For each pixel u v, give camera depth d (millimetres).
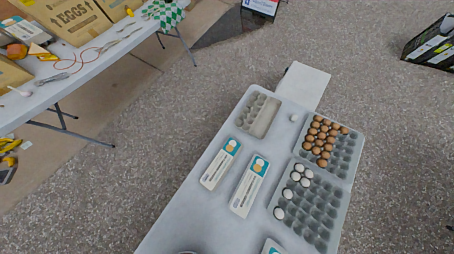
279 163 757
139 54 2100
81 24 1065
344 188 709
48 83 981
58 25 991
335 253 591
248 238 637
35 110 925
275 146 793
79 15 1040
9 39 1067
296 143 764
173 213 677
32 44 1031
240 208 619
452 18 1753
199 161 767
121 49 1108
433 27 1781
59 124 1680
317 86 1305
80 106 1769
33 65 1040
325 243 608
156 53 2106
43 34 1068
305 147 741
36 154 1553
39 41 1066
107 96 1821
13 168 1483
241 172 742
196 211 678
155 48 2146
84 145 1579
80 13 1040
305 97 1262
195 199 697
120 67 2006
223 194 704
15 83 957
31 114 922
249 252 619
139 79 1923
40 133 1641
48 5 932
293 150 750
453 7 2296
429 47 1764
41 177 1465
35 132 1647
